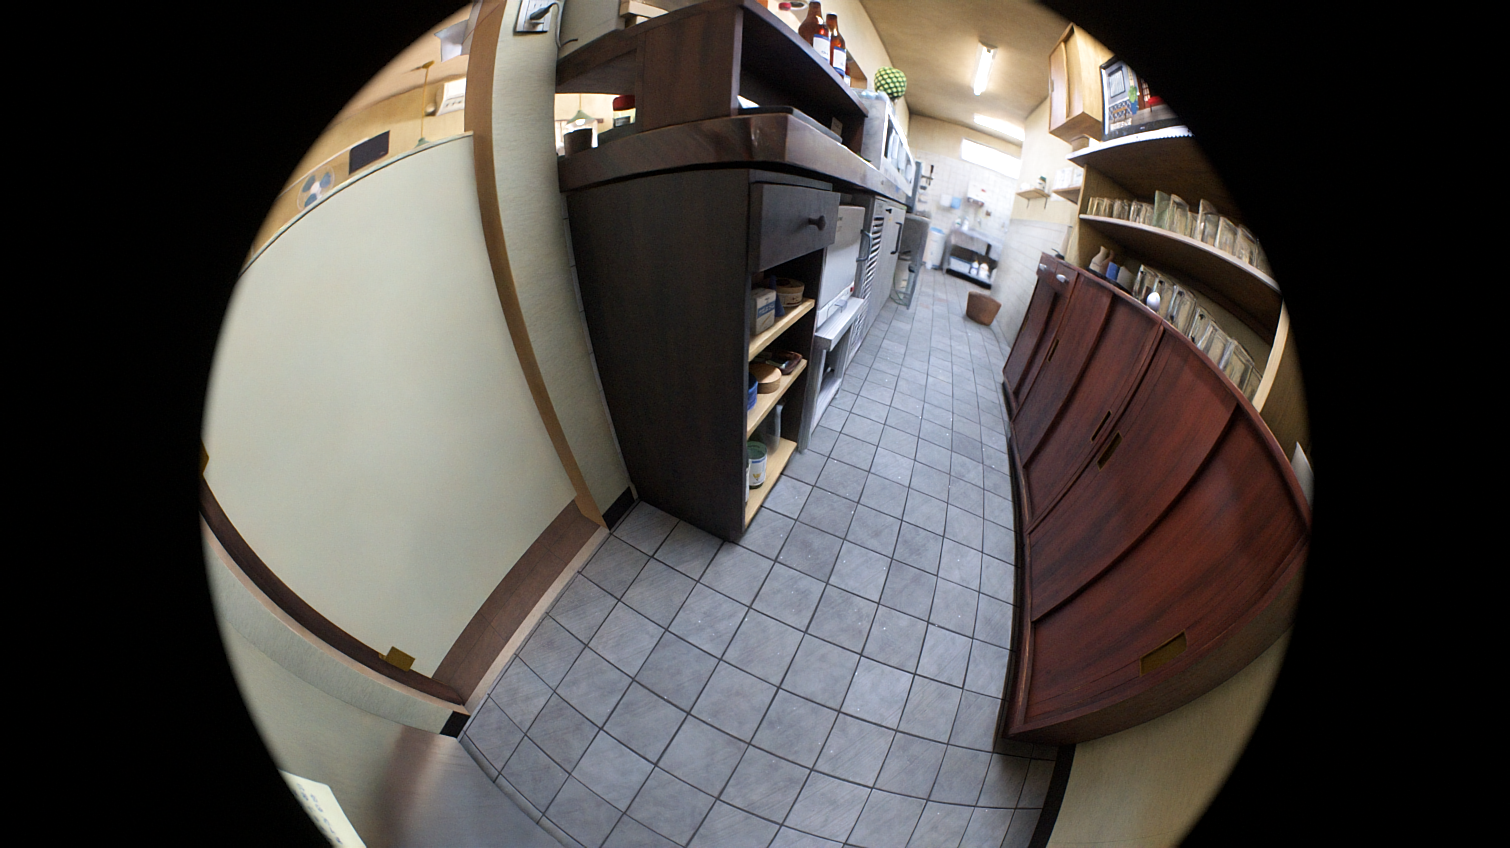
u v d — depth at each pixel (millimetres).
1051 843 239
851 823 473
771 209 361
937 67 1052
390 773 141
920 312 2458
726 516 870
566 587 842
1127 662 293
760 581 895
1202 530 198
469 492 533
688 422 689
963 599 852
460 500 515
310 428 171
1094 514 559
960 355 1944
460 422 470
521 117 221
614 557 918
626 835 430
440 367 391
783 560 940
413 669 412
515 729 554
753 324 578
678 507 968
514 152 264
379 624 335
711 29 137
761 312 571
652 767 560
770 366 794
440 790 216
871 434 1316
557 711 613
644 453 849
